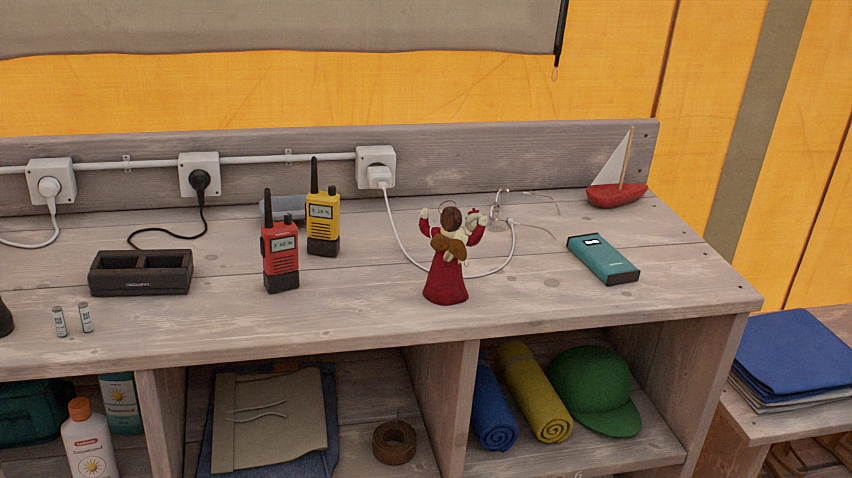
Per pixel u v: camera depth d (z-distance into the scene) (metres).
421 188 1.526
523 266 1.324
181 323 1.122
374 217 1.447
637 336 1.657
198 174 1.340
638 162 1.614
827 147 1.846
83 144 1.324
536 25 1.504
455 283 1.194
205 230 1.355
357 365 1.655
